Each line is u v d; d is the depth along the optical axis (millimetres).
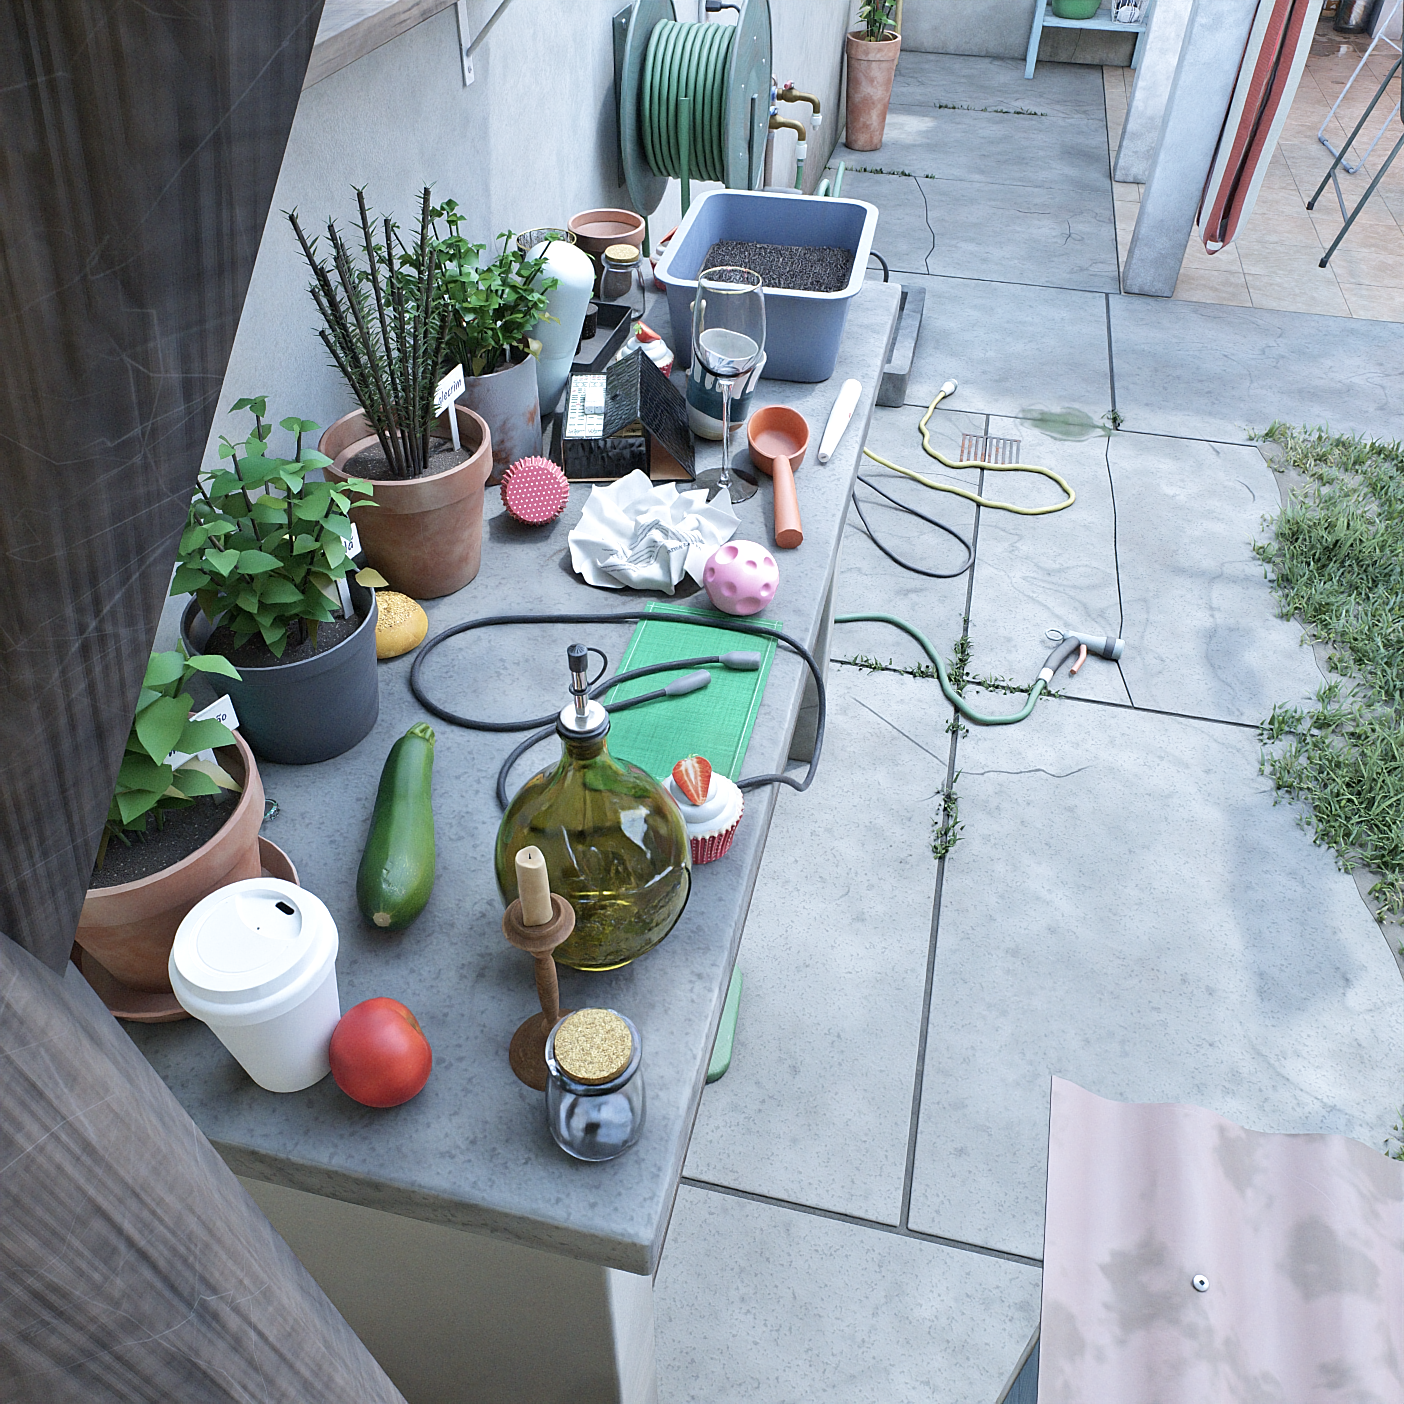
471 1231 697
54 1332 220
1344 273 3835
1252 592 2530
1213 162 3437
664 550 1084
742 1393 1360
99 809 202
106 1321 227
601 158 1881
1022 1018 1737
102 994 762
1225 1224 789
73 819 199
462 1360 968
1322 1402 726
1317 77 5599
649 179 1989
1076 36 5675
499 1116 707
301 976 644
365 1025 684
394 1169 682
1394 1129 1612
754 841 874
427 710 974
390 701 982
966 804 2056
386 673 1008
